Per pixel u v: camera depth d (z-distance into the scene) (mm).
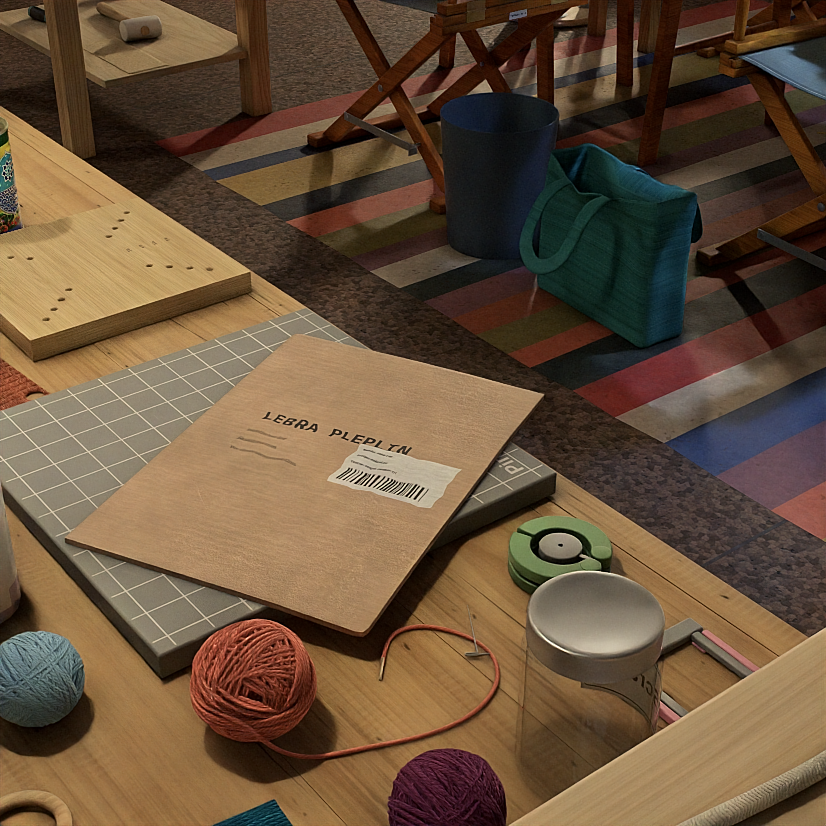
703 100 3840
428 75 4021
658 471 2294
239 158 3472
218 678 723
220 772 738
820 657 636
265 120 3703
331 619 811
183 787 729
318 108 3783
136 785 730
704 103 3819
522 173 2868
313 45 4265
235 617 817
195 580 842
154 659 795
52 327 1117
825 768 569
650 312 2605
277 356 1072
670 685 795
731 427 2409
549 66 3730
